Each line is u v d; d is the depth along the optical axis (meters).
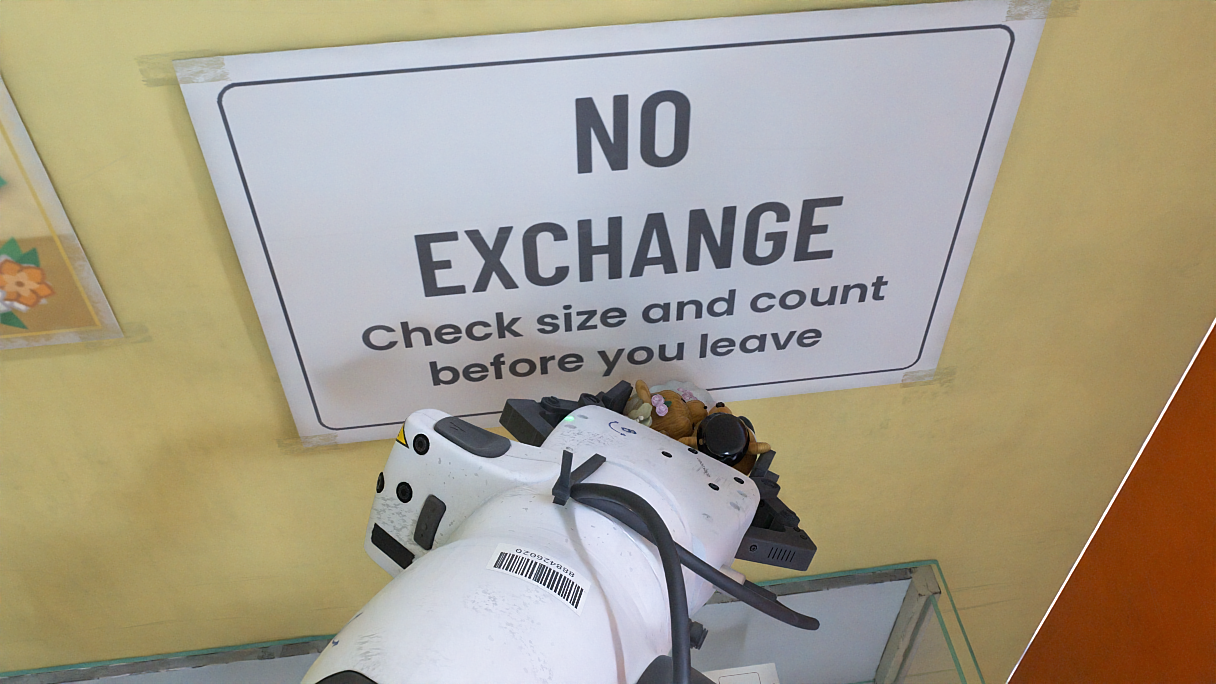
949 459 0.856
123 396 0.678
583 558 0.347
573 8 0.527
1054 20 0.569
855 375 0.754
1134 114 0.624
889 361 0.748
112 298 0.619
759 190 0.619
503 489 0.393
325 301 0.635
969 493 0.897
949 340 0.749
